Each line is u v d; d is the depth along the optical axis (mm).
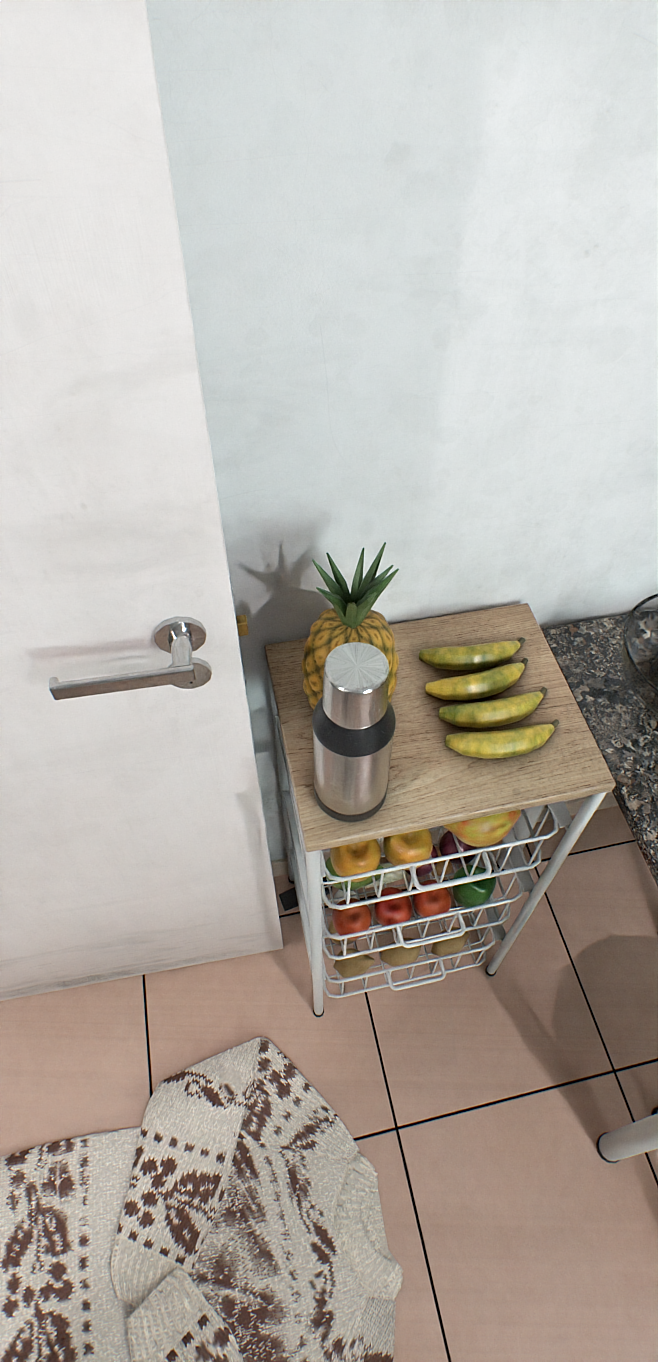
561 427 873
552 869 1137
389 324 726
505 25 560
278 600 997
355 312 709
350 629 847
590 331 781
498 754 926
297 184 612
